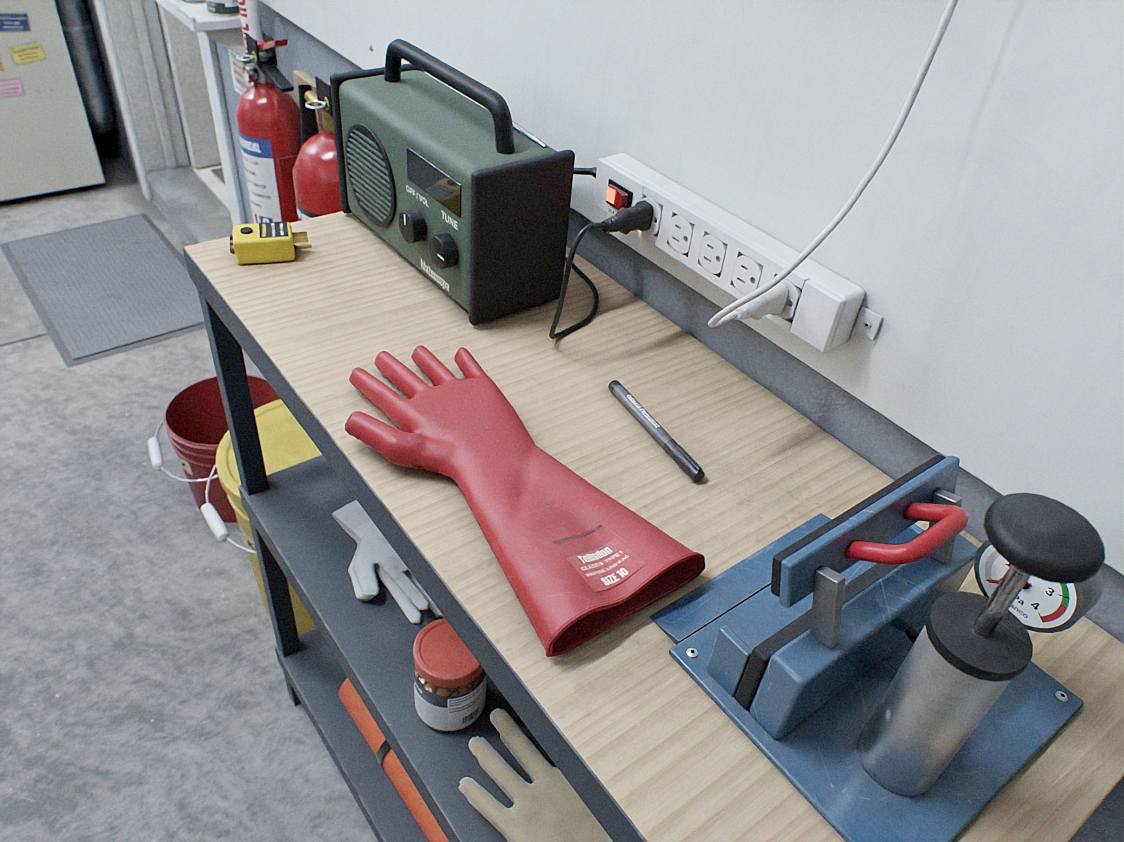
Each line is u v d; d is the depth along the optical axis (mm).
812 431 775
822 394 771
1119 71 485
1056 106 518
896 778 496
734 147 733
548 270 873
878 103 611
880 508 515
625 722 533
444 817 845
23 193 2773
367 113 881
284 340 817
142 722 1450
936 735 462
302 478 1192
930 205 606
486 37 974
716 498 697
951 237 601
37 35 2558
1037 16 510
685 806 494
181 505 1839
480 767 887
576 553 599
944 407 652
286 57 1522
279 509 1143
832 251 687
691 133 768
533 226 825
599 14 812
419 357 780
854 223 662
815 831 489
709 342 870
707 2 704
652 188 786
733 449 746
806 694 499
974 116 560
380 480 681
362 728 1258
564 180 817
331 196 1209
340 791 1387
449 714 886
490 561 625
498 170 762
